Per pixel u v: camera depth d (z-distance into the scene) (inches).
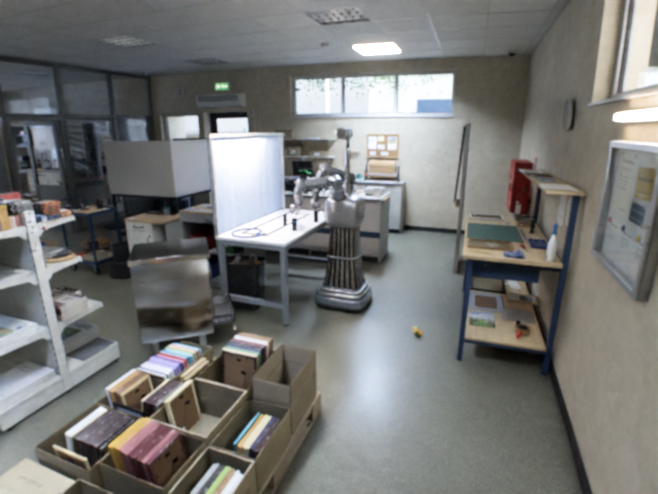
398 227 272.58
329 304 157.13
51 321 100.30
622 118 71.54
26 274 93.83
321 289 159.18
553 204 137.30
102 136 277.43
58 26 162.84
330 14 160.16
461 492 77.06
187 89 317.24
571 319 101.47
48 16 147.83
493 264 111.83
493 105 246.23
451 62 247.71
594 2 102.40
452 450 87.84
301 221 168.30
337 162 291.19
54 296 109.82
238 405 81.86
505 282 163.57
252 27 176.09
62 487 61.31
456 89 251.03
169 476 67.91
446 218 275.28
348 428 95.00
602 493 67.55
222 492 62.85
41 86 367.37
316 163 296.93
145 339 120.88
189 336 125.69
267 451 73.20
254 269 152.25
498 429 93.91
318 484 79.35
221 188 146.16
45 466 68.91
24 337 95.02
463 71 246.78
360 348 130.60
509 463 83.79
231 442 79.38
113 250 190.28
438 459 85.41
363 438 91.79
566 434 91.53
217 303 144.71
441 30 179.79
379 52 233.48
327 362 122.67
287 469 82.82
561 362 106.21
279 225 161.31
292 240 140.93
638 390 59.74
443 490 77.63
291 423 84.37
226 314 129.67
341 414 99.83
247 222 166.06
